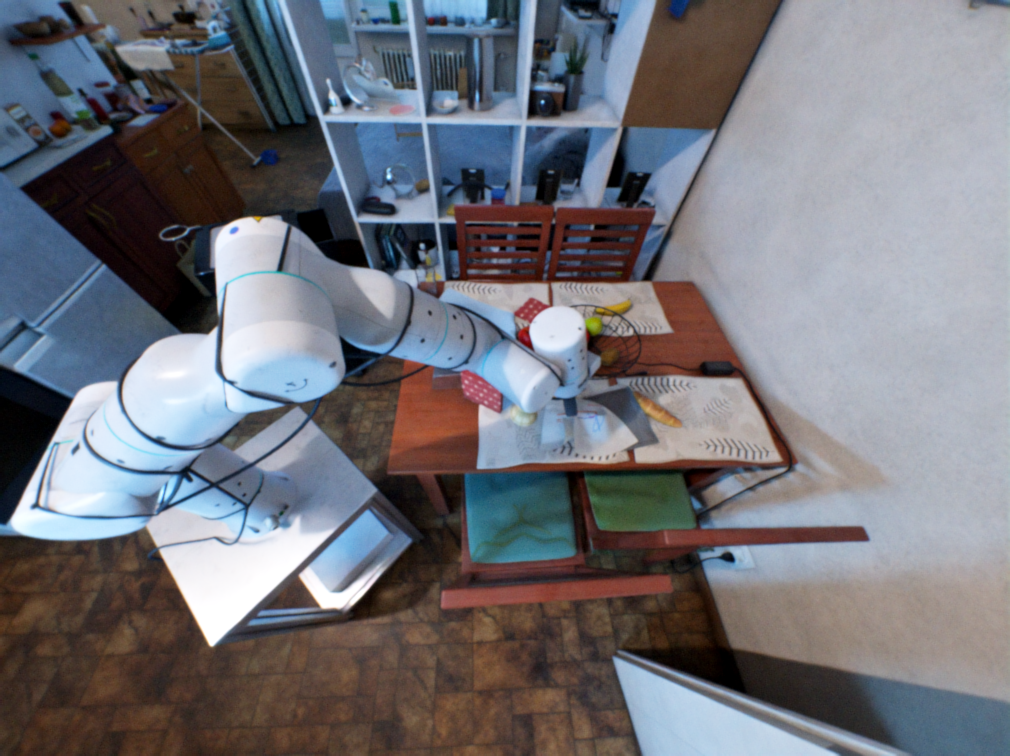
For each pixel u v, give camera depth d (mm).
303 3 1006
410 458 861
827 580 848
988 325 569
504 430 913
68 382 1362
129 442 322
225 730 1073
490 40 1055
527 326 1062
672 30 977
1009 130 540
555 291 1257
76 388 1389
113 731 1063
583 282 1298
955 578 613
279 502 741
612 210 1246
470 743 1073
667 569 1382
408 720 1101
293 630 883
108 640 1196
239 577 686
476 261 1750
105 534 430
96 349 1457
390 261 1801
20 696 1101
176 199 2175
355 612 1268
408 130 2743
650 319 1184
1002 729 553
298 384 304
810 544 893
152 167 2007
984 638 575
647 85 1084
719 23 967
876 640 740
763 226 1031
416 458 862
